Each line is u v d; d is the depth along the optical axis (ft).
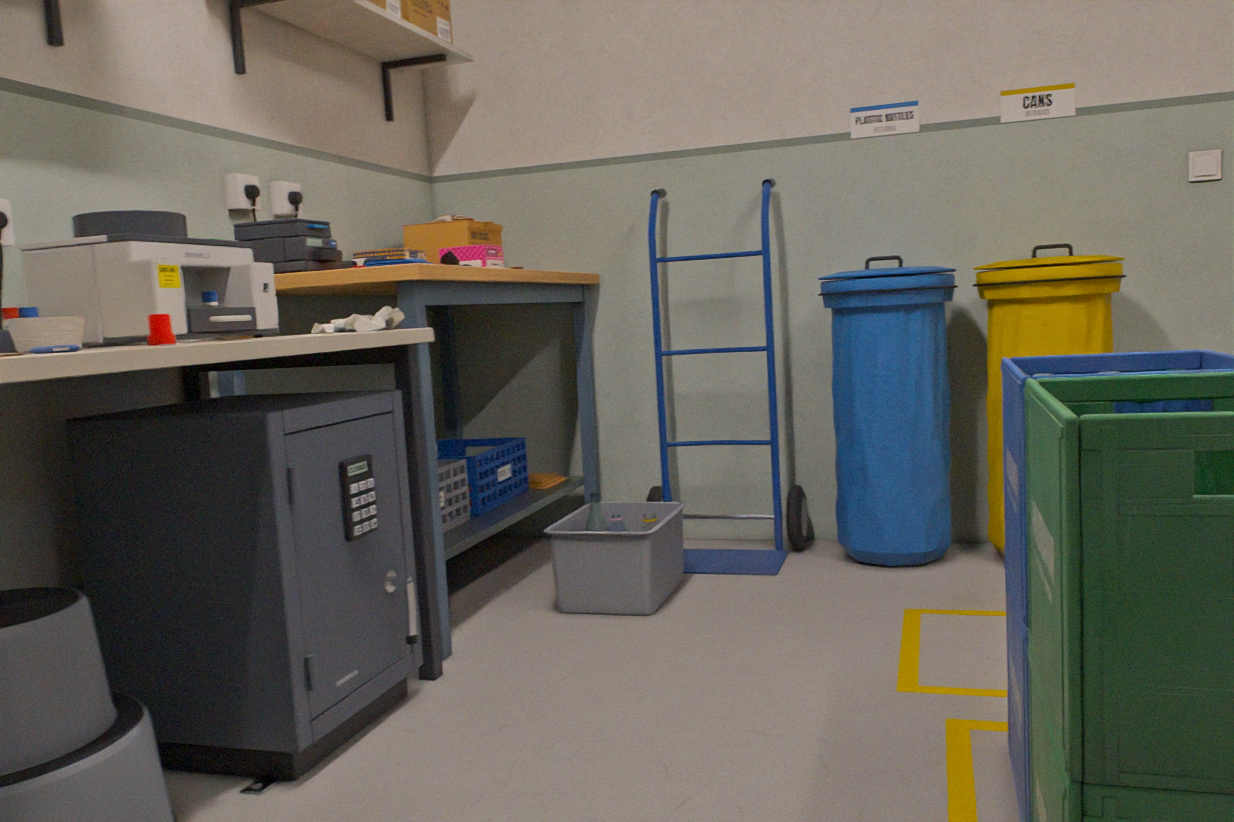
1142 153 9.456
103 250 5.810
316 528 5.831
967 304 10.062
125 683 5.926
